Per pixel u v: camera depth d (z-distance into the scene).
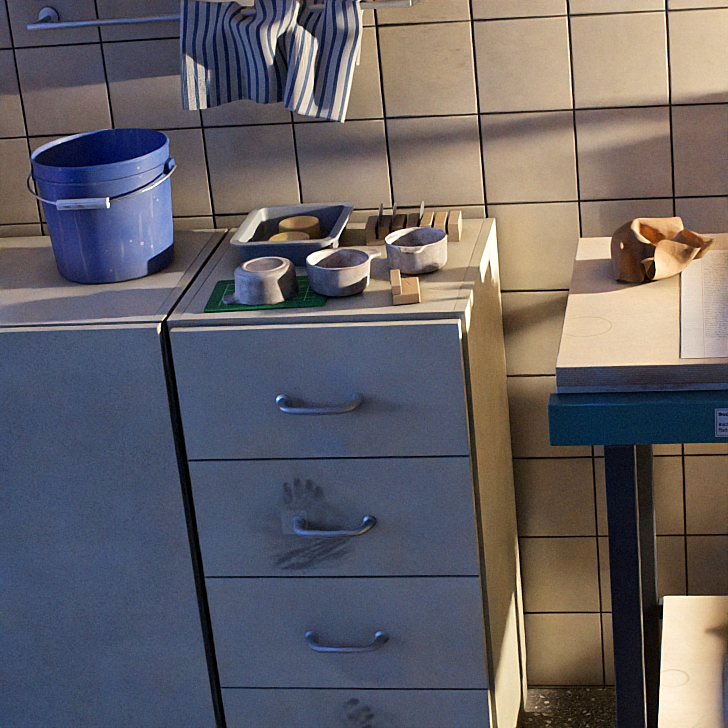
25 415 2.857
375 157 3.090
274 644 2.943
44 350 2.809
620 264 2.753
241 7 2.959
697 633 3.041
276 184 3.135
